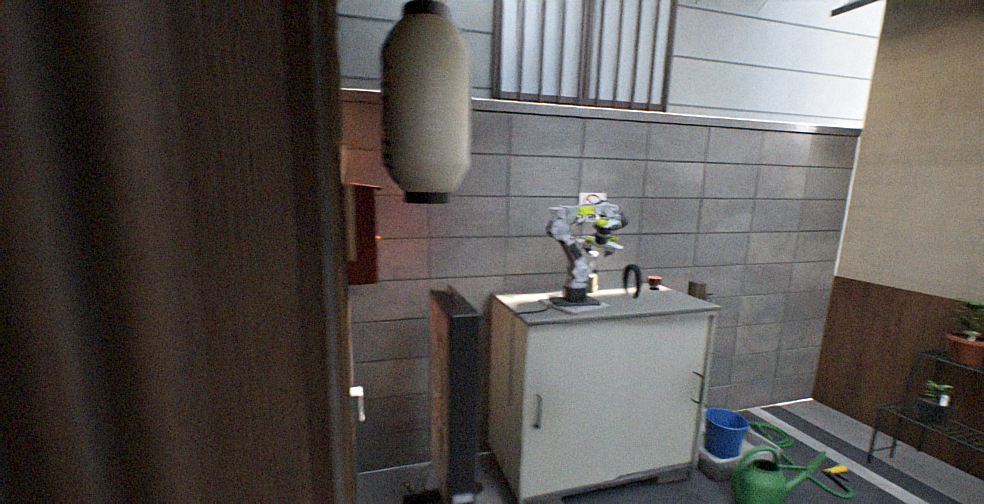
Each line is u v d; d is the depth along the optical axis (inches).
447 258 80.99
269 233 28.77
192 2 16.99
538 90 97.87
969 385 87.04
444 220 79.43
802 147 100.24
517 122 79.83
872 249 103.03
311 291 40.64
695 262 97.72
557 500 76.60
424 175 48.39
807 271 108.28
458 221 80.22
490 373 87.65
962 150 87.23
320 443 43.69
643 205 90.95
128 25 7.45
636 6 101.95
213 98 17.98
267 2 31.45
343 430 45.76
